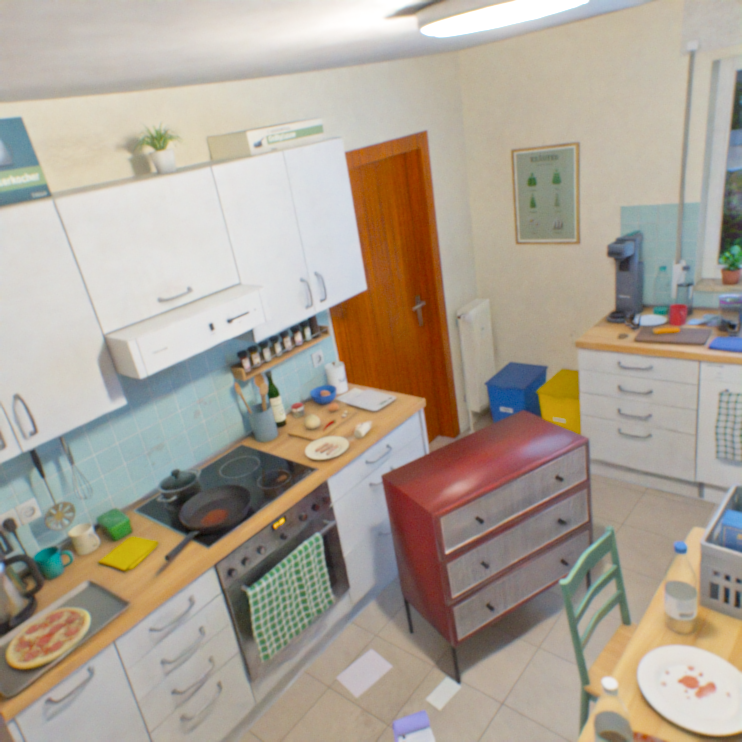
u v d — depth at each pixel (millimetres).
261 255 2646
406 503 2588
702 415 3352
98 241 2133
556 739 2499
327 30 1476
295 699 2837
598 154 3721
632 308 3753
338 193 2931
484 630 3007
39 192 2092
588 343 3550
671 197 3577
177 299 2381
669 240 3668
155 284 2306
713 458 3411
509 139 4011
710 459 3423
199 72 2045
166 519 2596
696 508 3566
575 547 2890
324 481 2760
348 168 3412
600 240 3904
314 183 2812
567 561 2892
